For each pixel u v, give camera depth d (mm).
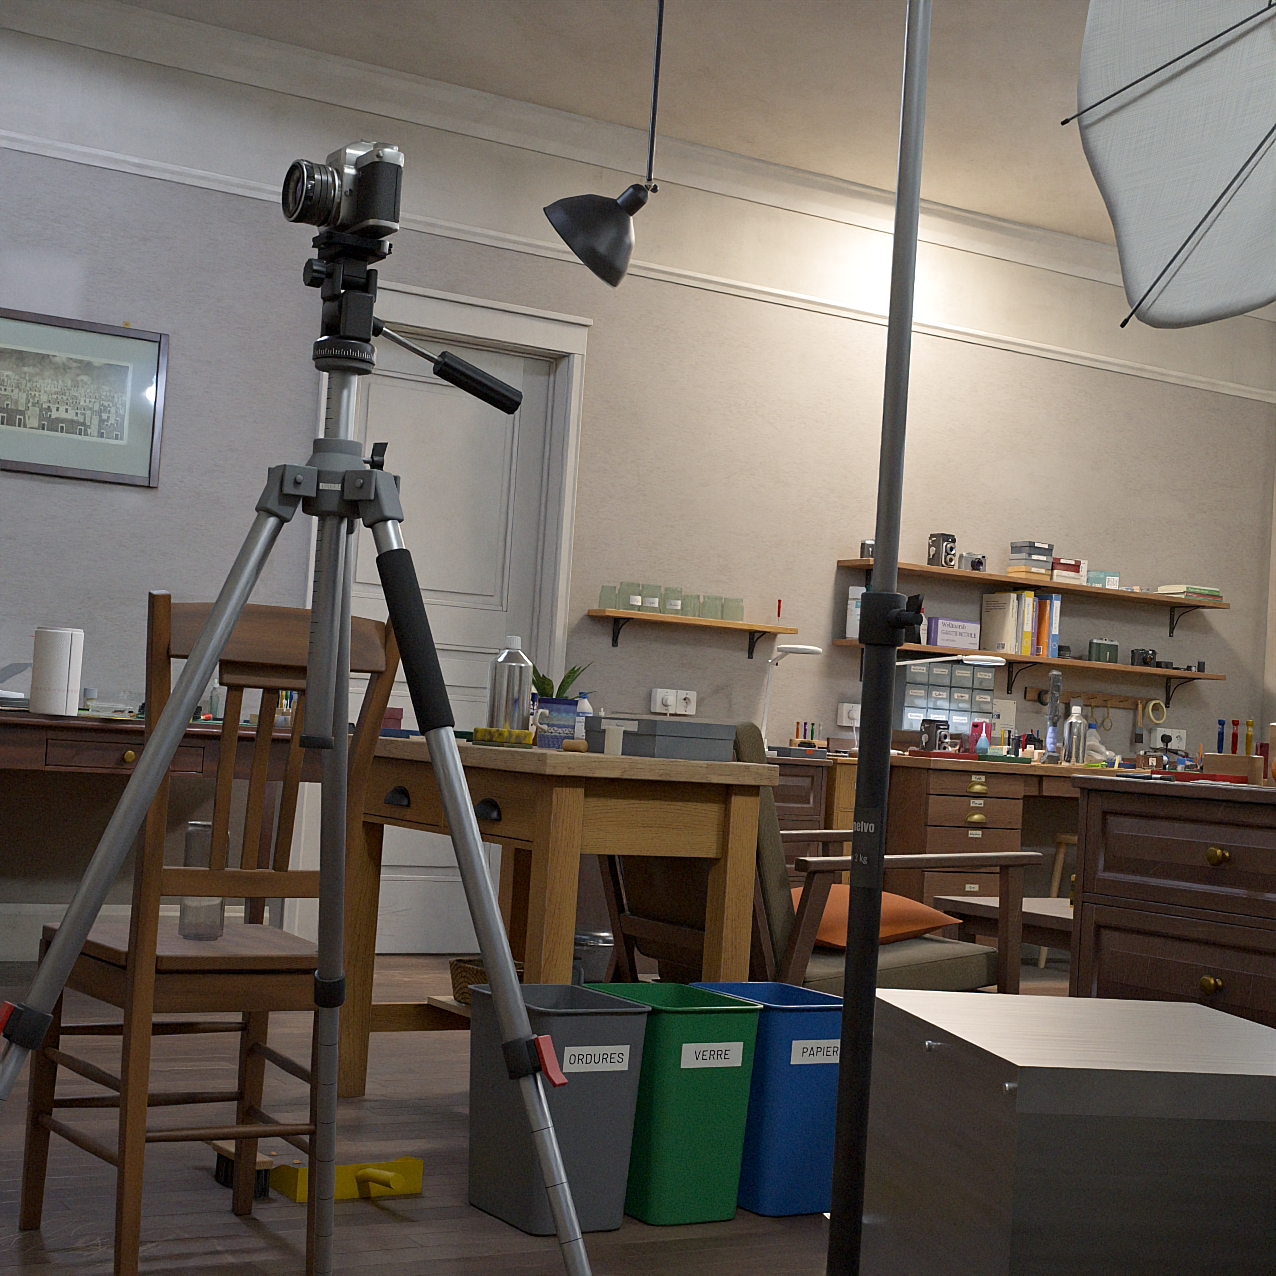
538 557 7161
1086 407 8385
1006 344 8147
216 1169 3480
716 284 7424
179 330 6392
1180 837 3486
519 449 7138
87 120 6243
